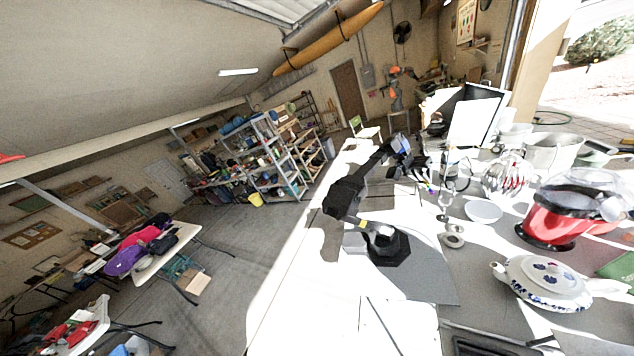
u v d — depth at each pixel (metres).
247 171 2.670
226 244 2.469
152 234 1.974
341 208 0.347
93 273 2.526
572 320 0.313
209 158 4.899
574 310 0.286
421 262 0.529
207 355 1.178
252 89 5.625
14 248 2.846
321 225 1.988
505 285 0.410
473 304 0.408
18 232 2.894
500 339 0.334
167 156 5.403
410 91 4.198
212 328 1.362
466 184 0.755
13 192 2.884
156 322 1.582
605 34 2.338
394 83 2.755
